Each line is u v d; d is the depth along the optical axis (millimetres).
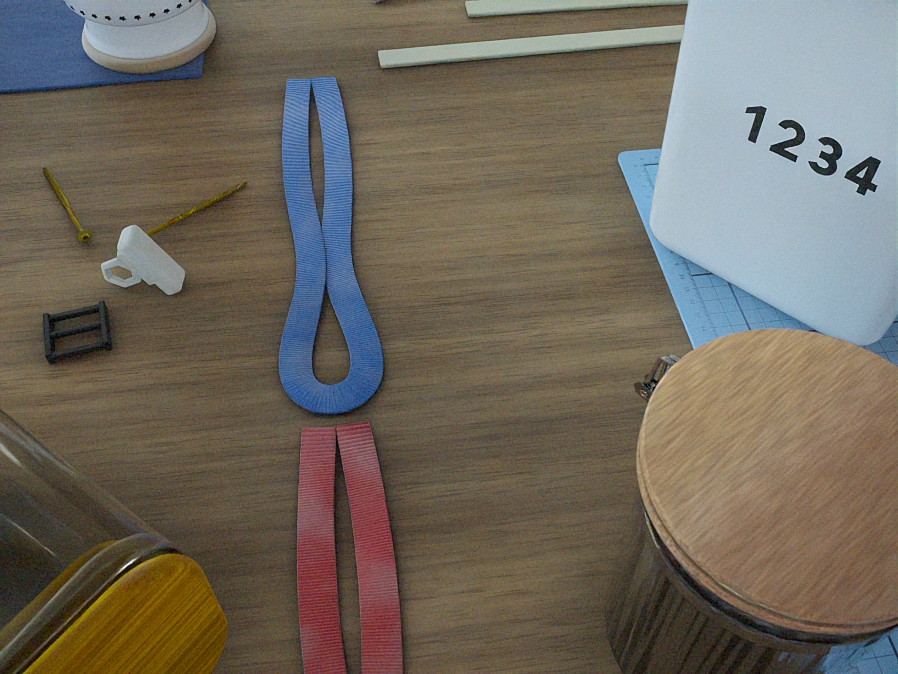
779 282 487
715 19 406
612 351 496
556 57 670
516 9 704
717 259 507
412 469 447
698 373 307
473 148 603
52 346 487
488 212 564
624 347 498
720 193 473
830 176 420
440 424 464
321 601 400
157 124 614
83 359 487
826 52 380
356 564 415
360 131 612
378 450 454
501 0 712
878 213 415
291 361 483
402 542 422
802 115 409
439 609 402
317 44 677
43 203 564
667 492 279
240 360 488
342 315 505
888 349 496
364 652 385
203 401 471
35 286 520
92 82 641
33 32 681
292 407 469
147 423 462
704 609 286
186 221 555
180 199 568
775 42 393
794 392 301
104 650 299
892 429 291
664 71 661
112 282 515
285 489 439
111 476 442
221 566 413
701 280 526
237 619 398
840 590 257
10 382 477
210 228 552
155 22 617
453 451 454
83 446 453
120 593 298
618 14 709
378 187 577
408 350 494
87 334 498
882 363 307
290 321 500
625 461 452
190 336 498
